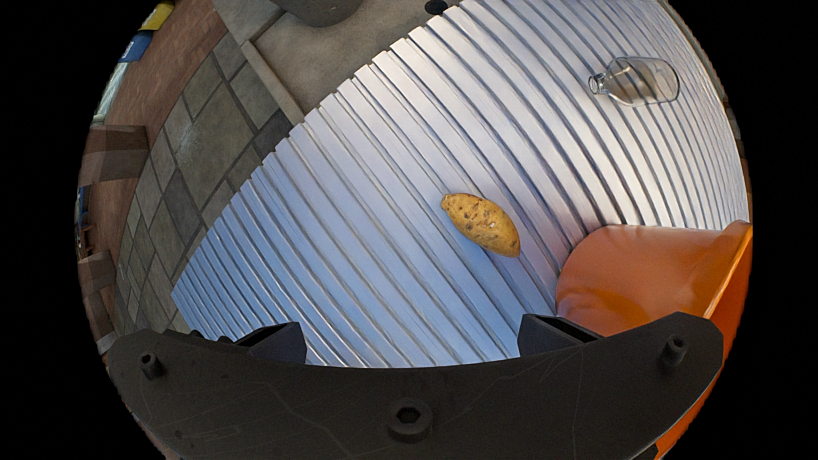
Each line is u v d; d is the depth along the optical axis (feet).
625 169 1.039
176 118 4.084
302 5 1.481
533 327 0.288
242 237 1.346
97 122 4.210
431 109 1.128
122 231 4.988
